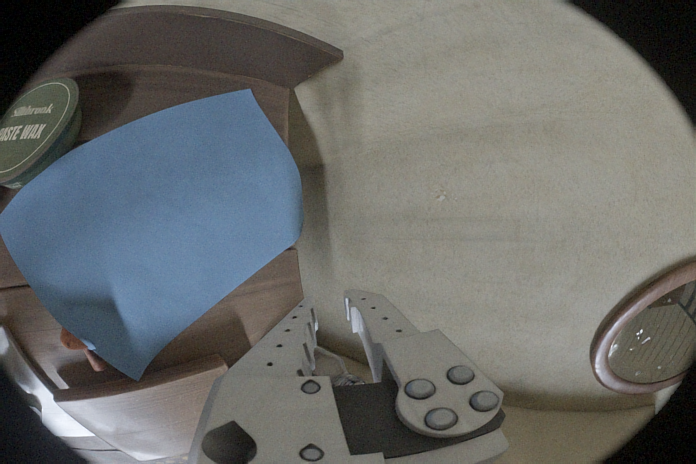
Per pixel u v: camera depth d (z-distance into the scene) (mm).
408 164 502
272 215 217
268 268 218
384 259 597
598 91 97
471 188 415
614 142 170
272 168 213
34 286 52
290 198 232
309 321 81
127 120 102
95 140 85
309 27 106
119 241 118
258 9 65
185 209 157
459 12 63
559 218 301
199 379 127
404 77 211
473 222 426
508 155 344
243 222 196
